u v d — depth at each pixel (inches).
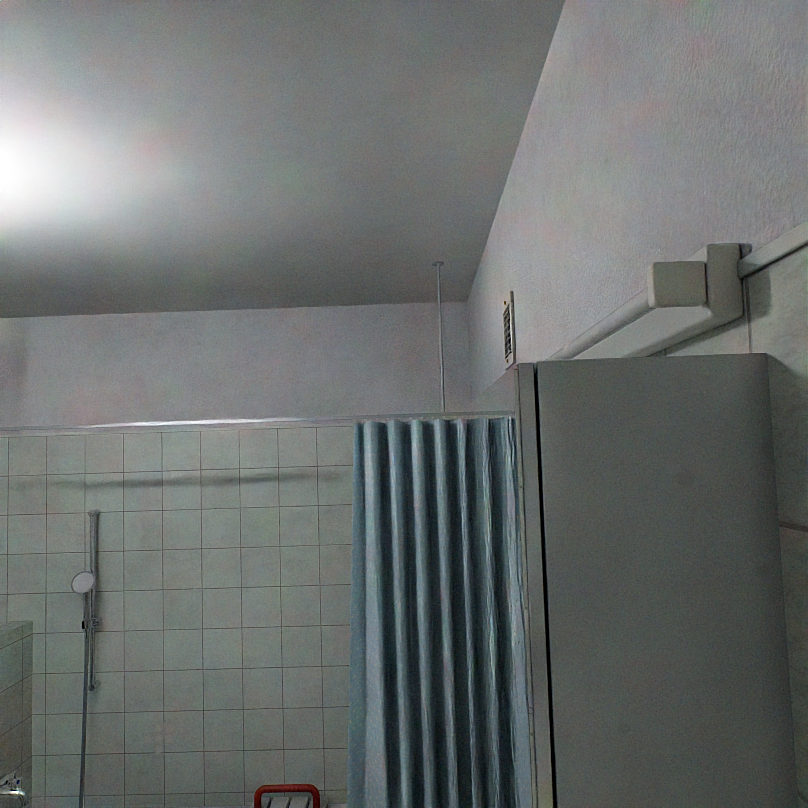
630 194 26.47
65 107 45.36
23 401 109.40
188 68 41.27
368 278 92.65
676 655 16.05
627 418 16.46
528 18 37.50
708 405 16.44
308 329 109.28
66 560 107.46
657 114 23.33
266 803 101.39
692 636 16.08
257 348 109.23
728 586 16.14
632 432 16.44
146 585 106.94
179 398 108.93
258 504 107.47
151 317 109.93
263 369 108.98
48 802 104.95
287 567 106.70
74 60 40.07
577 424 16.48
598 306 31.61
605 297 30.40
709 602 16.12
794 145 15.10
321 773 104.43
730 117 18.05
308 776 104.44
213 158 53.83
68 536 107.72
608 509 16.32
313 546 106.84
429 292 102.04
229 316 109.69
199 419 108.63
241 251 78.56
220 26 37.34
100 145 50.99
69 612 106.89
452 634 84.94
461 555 83.08
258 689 105.49
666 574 16.19
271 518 107.27
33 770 105.33
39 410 109.25
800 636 15.45
